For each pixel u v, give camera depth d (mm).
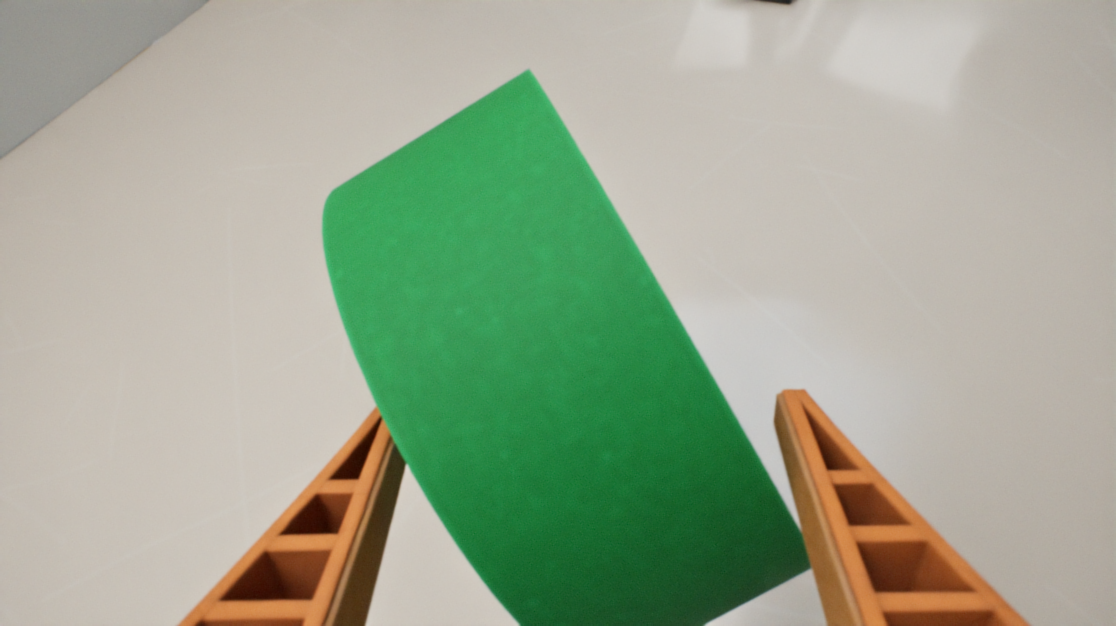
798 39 564
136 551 387
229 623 102
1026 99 491
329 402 426
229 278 498
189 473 411
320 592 104
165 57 683
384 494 125
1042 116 479
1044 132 471
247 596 110
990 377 376
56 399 456
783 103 523
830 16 576
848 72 533
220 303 485
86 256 532
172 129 612
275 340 460
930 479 350
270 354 453
